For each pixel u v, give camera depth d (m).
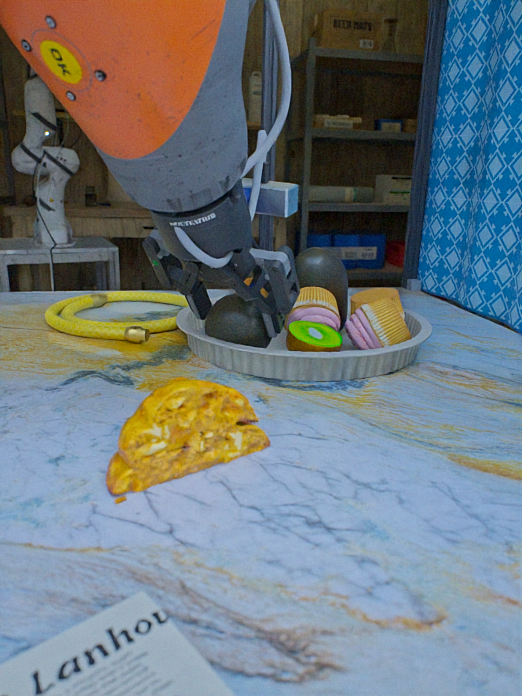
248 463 0.353
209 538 0.278
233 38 0.306
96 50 0.269
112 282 2.239
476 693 0.197
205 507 0.305
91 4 0.250
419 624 0.228
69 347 0.581
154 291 0.875
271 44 0.769
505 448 0.382
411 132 3.018
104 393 0.460
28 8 0.261
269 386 0.485
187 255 0.420
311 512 0.302
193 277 0.479
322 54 2.712
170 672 0.202
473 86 0.784
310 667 0.206
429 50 0.838
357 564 0.262
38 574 0.250
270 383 0.493
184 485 0.326
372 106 3.286
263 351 0.486
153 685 0.197
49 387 0.470
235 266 0.450
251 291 0.464
